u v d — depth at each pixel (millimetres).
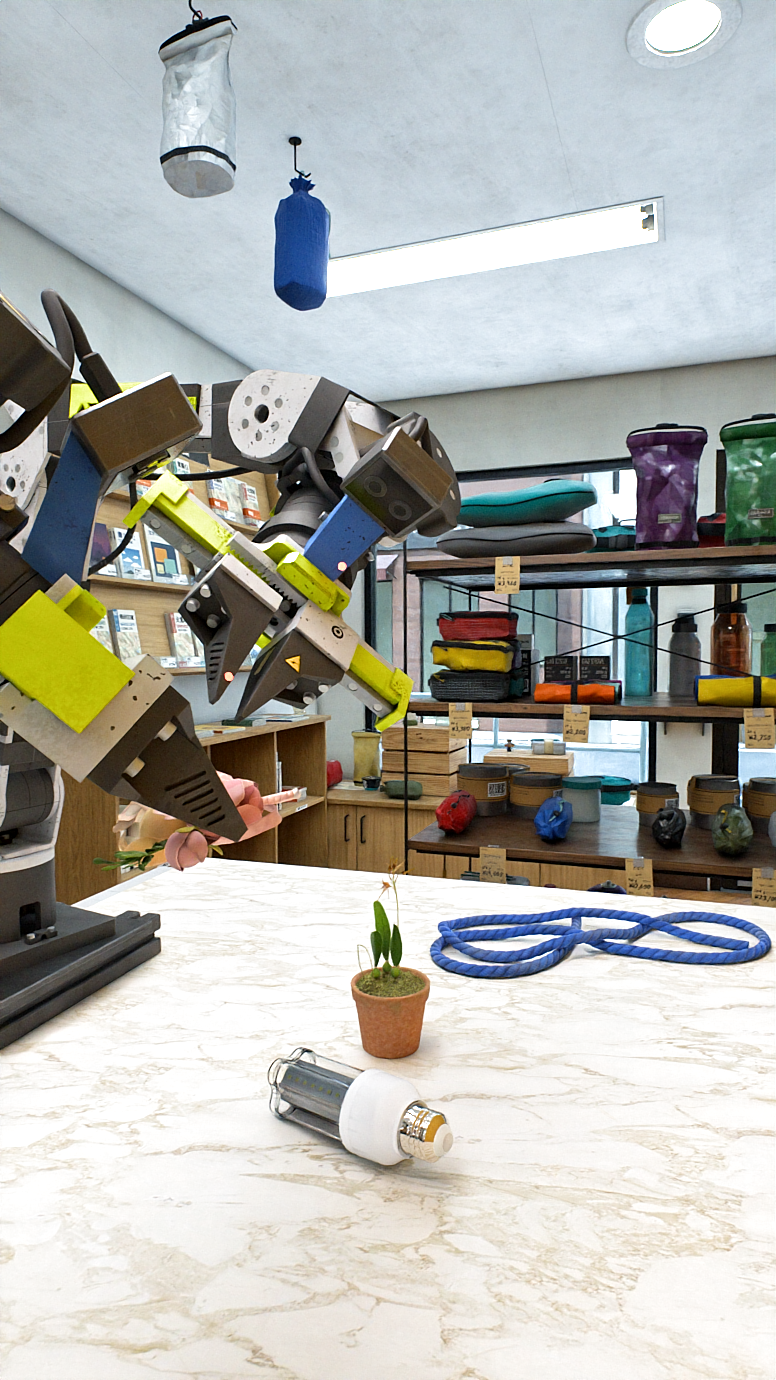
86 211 2423
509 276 2861
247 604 410
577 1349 350
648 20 1689
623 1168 471
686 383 3781
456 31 1724
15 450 618
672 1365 342
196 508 432
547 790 1923
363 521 440
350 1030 643
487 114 1993
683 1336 356
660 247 2660
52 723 223
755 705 1511
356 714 4443
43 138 2077
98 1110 533
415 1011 598
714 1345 351
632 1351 348
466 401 4145
